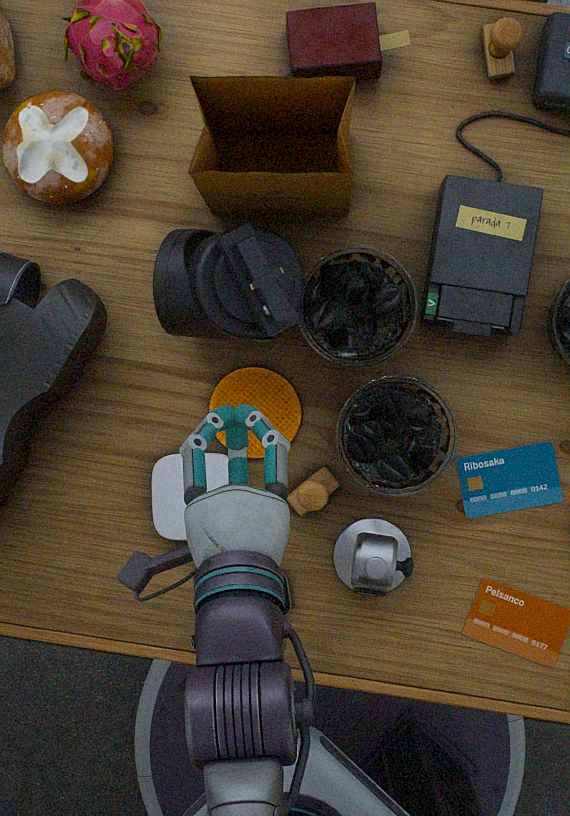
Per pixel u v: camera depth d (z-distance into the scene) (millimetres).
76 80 1035
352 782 1049
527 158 1026
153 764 1551
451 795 1311
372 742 1542
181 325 965
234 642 730
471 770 1533
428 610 1037
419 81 1027
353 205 1031
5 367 957
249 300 909
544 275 1028
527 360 1030
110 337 1039
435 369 1032
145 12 977
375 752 1535
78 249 1038
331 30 977
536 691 1035
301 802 1041
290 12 978
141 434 1040
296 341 1035
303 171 1031
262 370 1029
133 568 832
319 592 1039
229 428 866
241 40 1031
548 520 1032
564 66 984
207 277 917
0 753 1799
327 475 1020
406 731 1512
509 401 1031
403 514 1035
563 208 1026
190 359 1038
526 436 1031
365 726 1542
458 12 1025
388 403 981
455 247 980
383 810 1050
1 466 947
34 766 1798
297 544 1038
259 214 1033
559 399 1030
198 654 734
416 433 993
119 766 1795
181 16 1032
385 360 1033
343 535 1033
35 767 1798
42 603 1045
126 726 1793
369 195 1031
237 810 674
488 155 1027
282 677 708
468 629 1035
